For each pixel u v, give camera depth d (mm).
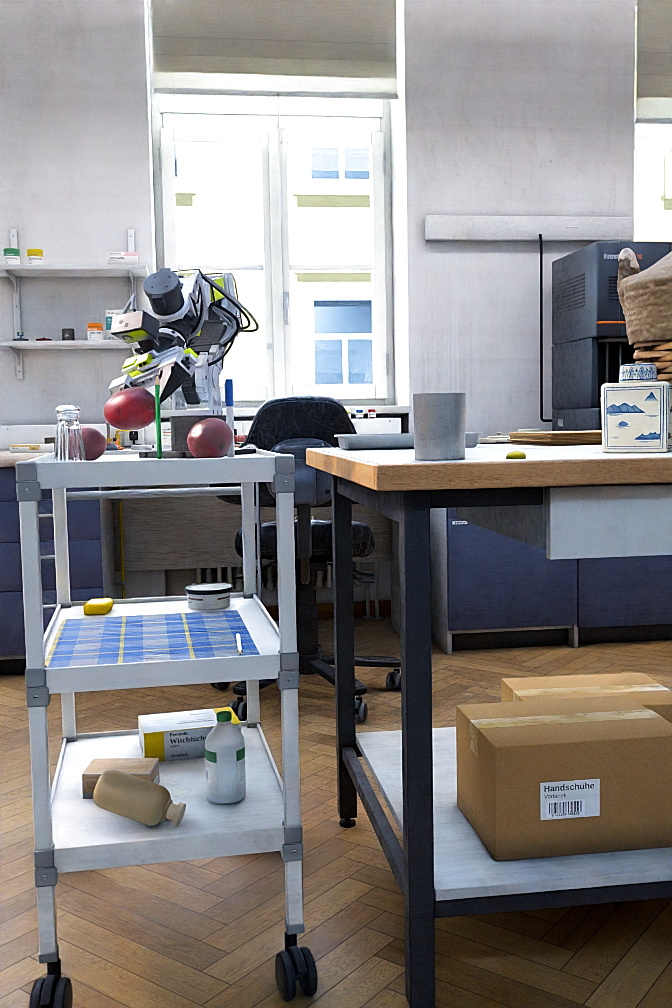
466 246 4392
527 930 1786
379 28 4299
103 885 1993
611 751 1611
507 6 4332
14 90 4086
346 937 1774
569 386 4200
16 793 2500
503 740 1614
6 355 4165
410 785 1485
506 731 1660
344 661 2217
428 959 1511
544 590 3892
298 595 3274
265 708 3197
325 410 2897
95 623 1863
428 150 4336
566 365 4226
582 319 4038
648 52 4470
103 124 4144
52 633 1785
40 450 3748
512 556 3863
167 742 1921
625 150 4455
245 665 1547
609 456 1502
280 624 1555
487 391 4458
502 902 1529
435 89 4319
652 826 1631
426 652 1472
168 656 1589
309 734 2924
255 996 1598
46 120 4112
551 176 4419
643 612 3956
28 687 1484
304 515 2912
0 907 1910
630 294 1738
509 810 1595
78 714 3171
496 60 4345
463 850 1644
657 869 1561
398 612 4259
